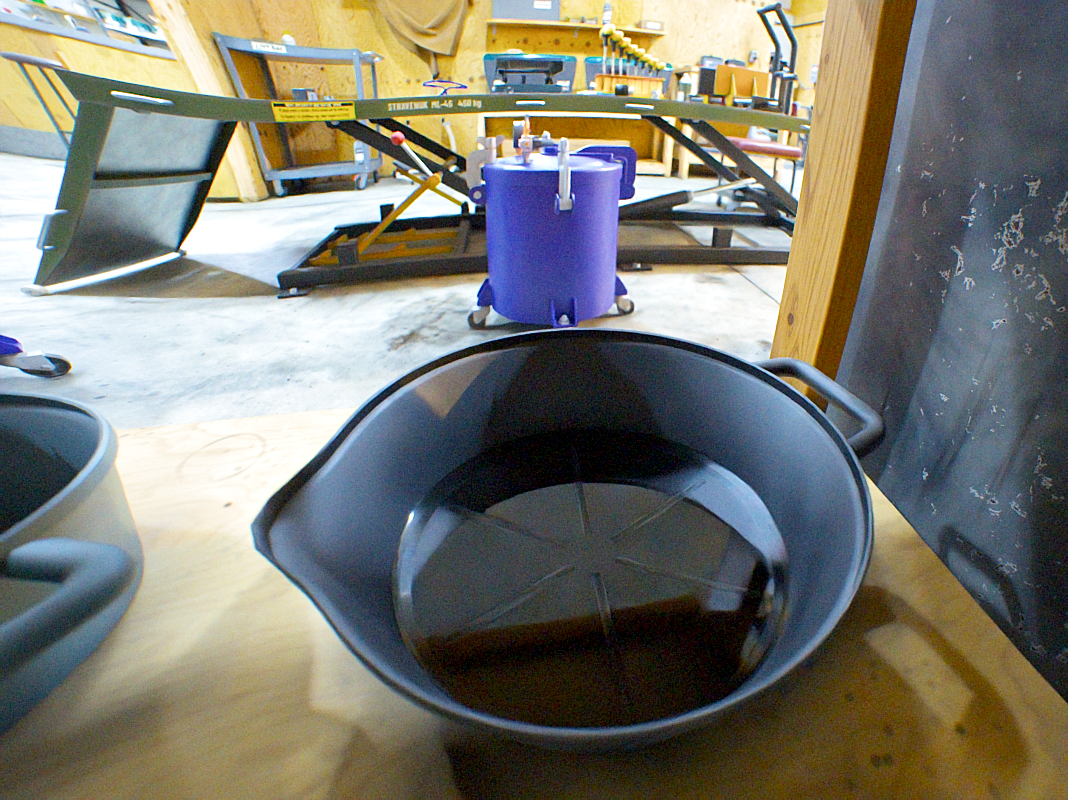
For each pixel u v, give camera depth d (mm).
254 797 185
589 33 3310
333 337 1033
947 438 465
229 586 266
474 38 3066
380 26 2814
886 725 237
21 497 288
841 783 210
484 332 1110
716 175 4131
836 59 401
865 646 285
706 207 2676
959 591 324
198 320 1058
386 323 1116
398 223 1818
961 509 448
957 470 453
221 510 318
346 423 276
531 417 424
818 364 515
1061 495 339
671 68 3308
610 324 1199
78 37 3165
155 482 334
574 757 216
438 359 357
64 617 160
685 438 433
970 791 207
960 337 439
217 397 781
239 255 1566
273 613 256
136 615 246
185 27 2080
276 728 205
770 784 209
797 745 228
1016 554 381
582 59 3409
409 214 2182
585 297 1047
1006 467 394
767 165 3835
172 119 1179
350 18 2734
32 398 267
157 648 232
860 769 216
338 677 231
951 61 386
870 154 404
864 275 568
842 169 427
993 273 390
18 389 752
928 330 480
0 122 3306
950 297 445
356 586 241
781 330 569
